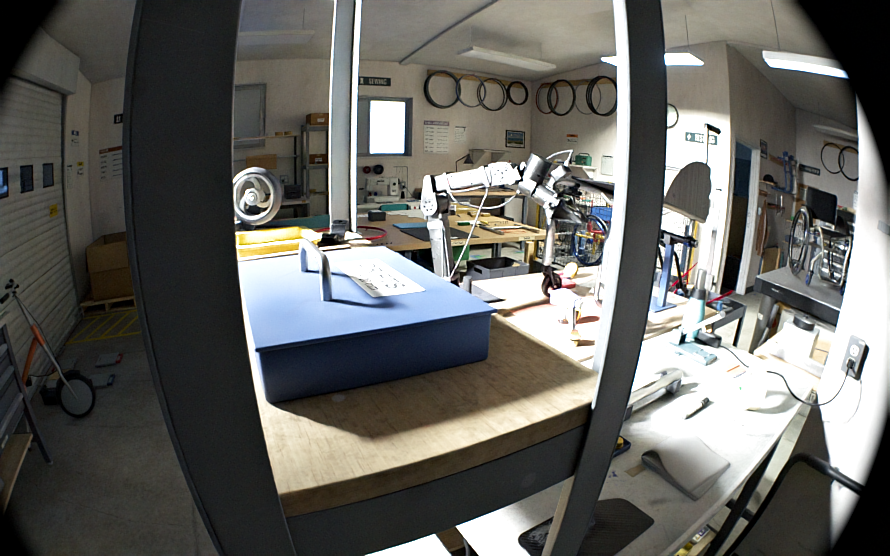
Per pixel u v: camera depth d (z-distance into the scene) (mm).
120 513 1432
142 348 3075
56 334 2834
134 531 1360
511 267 3362
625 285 220
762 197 4518
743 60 3584
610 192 1645
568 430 244
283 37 3386
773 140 4422
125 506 1485
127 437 1979
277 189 695
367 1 3450
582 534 300
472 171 1196
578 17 3702
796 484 960
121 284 3866
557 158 6445
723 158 3855
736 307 1872
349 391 255
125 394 2397
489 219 3832
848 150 3961
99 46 2807
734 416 847
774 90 4212
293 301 290
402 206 5295
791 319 1228
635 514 607
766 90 4053
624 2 167
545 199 1099
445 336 275
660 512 604
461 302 295
